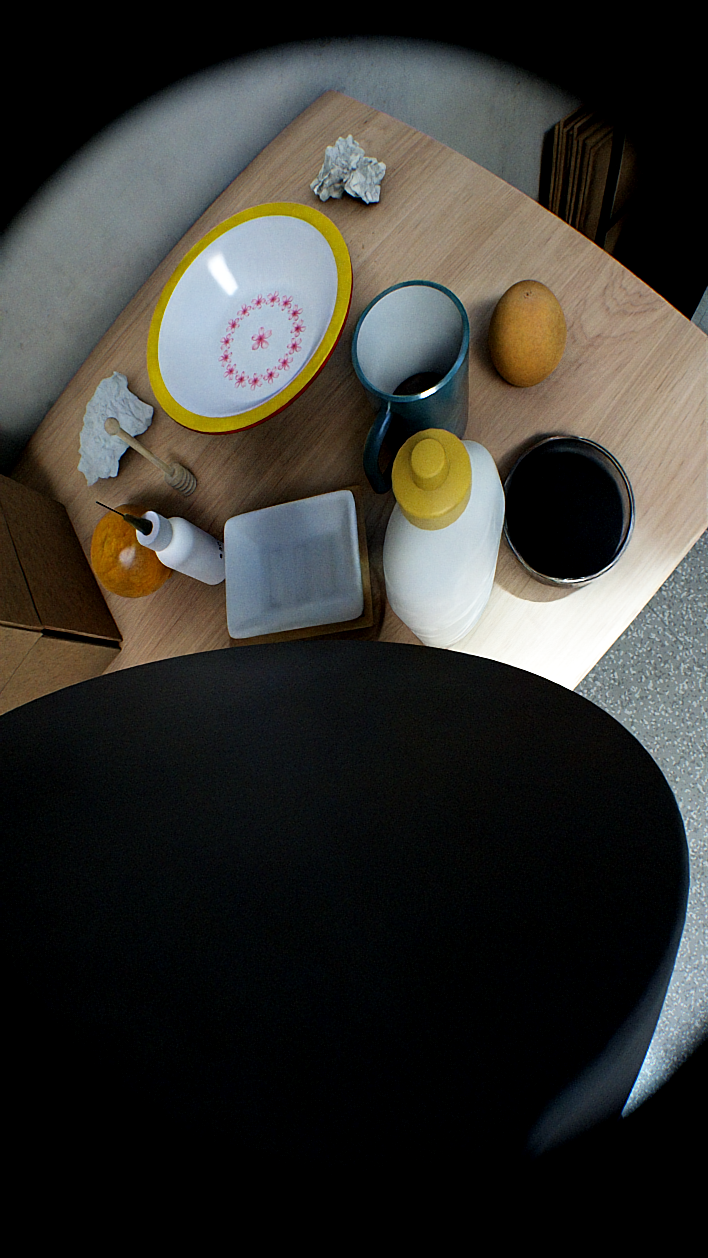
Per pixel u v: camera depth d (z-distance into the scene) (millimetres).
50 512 438
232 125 435
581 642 319
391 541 179
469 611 261
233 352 430
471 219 389
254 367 420
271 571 362
